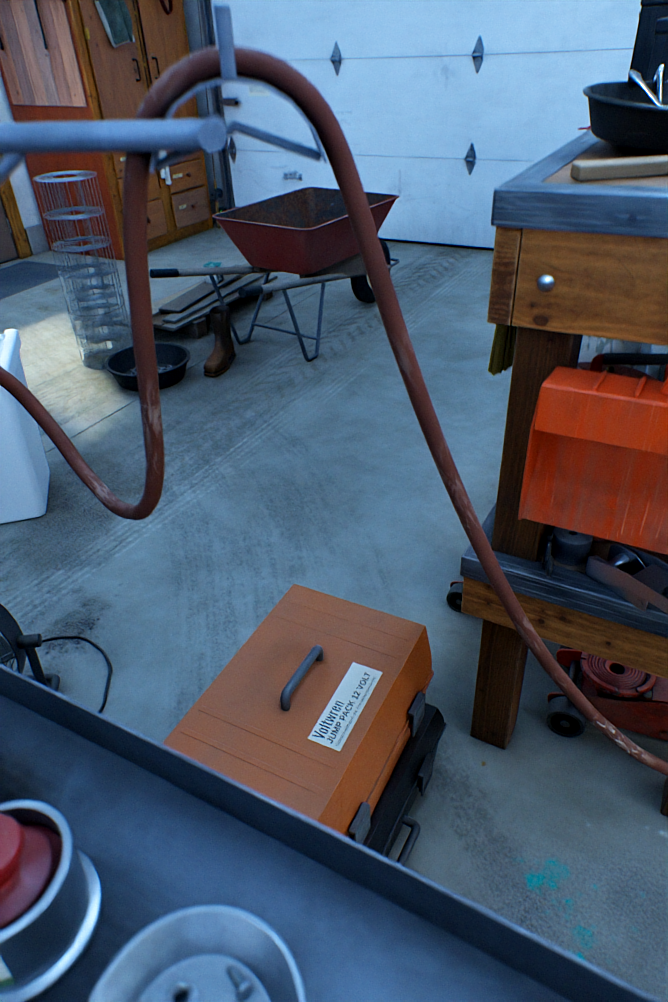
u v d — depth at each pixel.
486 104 4.712
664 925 1.332
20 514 2.504
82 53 4.636
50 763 0.673
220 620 2.054
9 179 5.275
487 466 2.702
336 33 4.943
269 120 5.508
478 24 4.505
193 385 3.437
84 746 0.687
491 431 2.930
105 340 3.756
